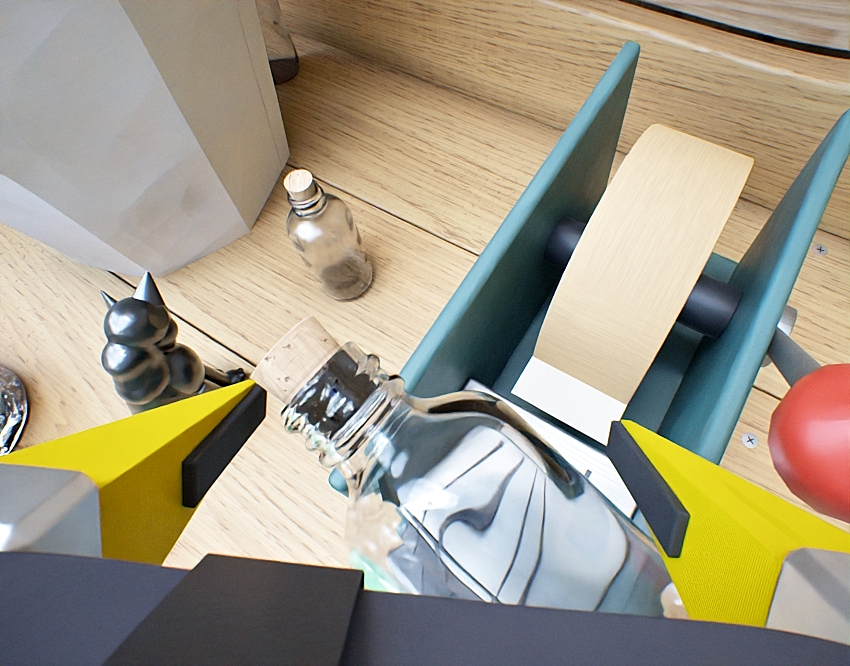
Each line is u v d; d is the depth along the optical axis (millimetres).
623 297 198
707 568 71
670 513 79
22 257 426
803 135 312
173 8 260
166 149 310
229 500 324
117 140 287
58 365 378
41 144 266
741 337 184
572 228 254
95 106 264
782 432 104
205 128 320
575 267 203
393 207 406
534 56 376
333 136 444
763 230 272
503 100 427
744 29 306
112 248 352
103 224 330
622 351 204
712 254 326
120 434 72
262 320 376
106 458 64
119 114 275
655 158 205
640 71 340
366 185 418
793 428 102
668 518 79
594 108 227
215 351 369
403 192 411
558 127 417
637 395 294
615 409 221
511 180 404
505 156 415
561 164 217
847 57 309
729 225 367
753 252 268
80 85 252
